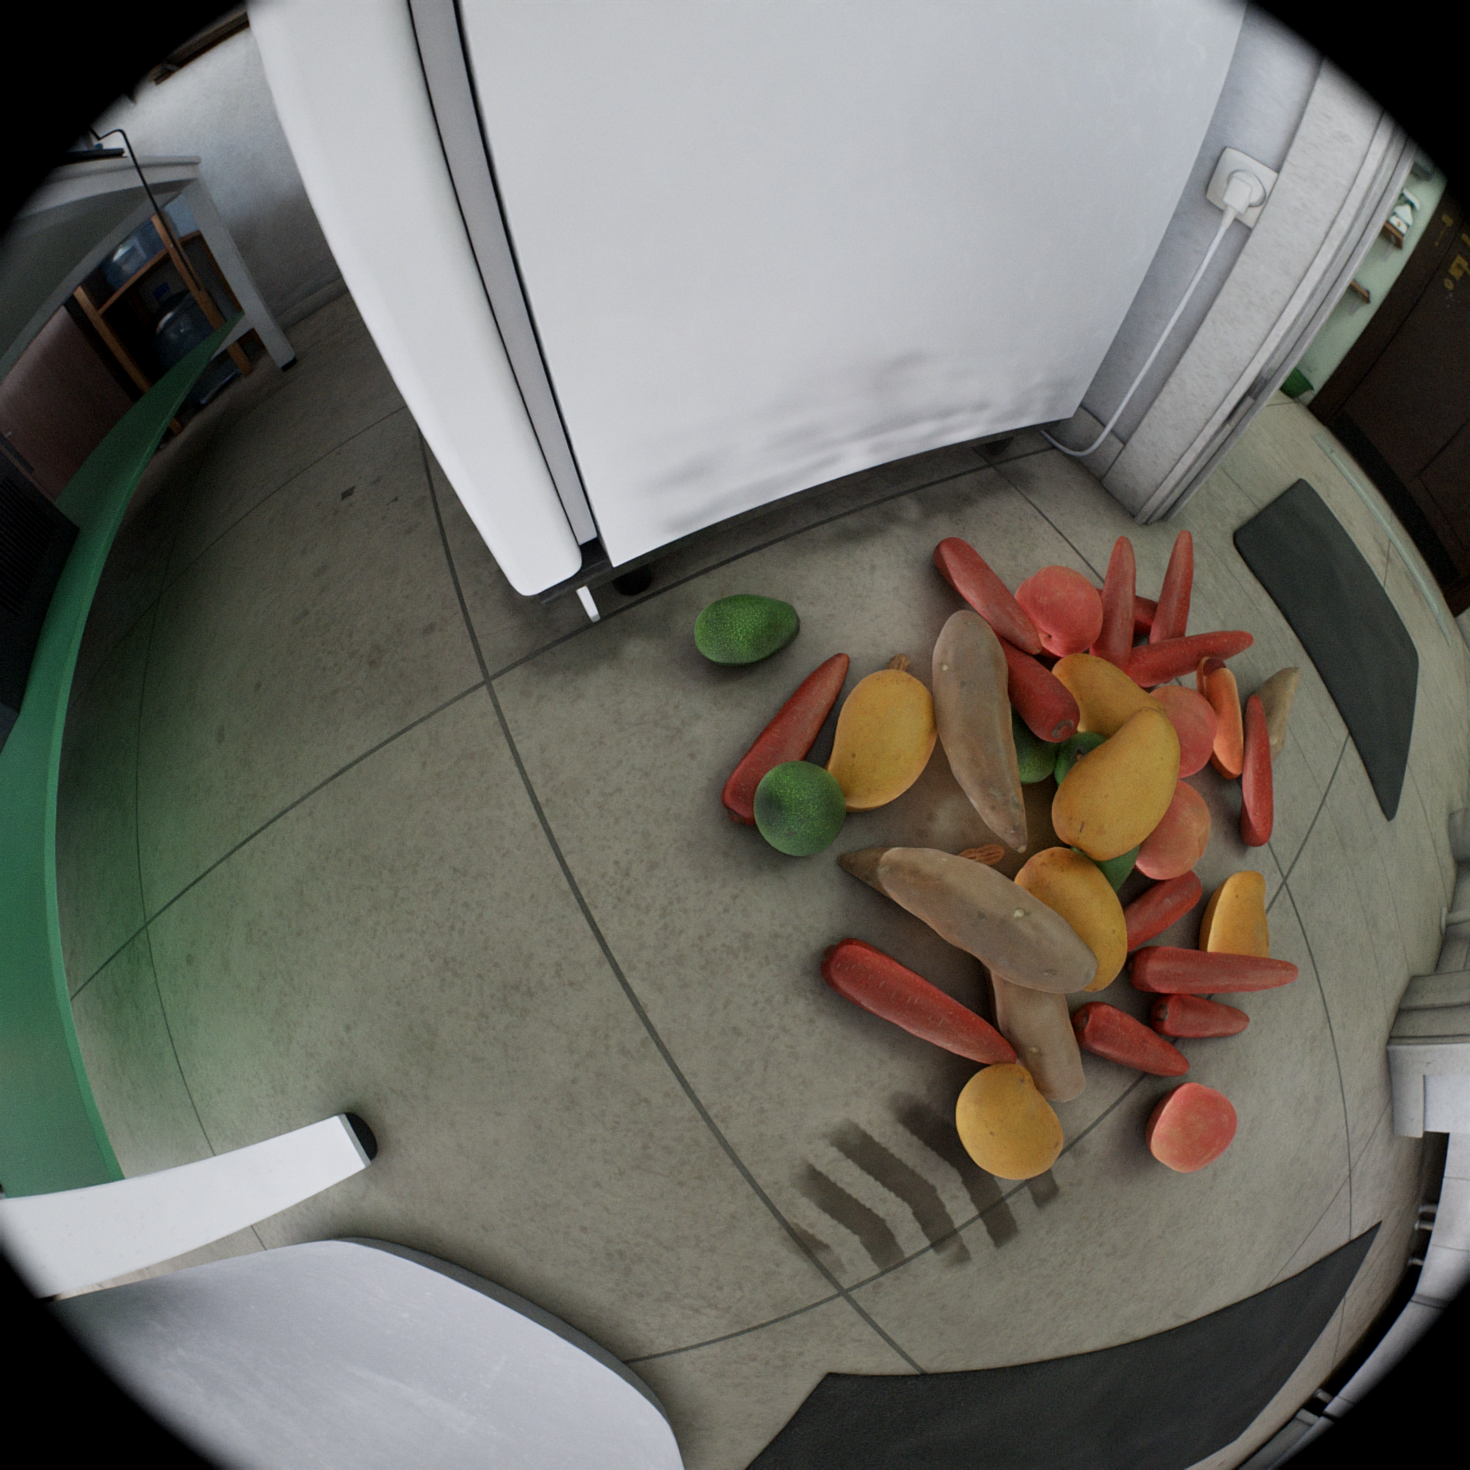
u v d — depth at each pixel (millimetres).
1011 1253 240
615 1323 220
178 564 496
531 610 431
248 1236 186
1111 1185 254
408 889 345
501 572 447
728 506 348
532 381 198
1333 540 549
